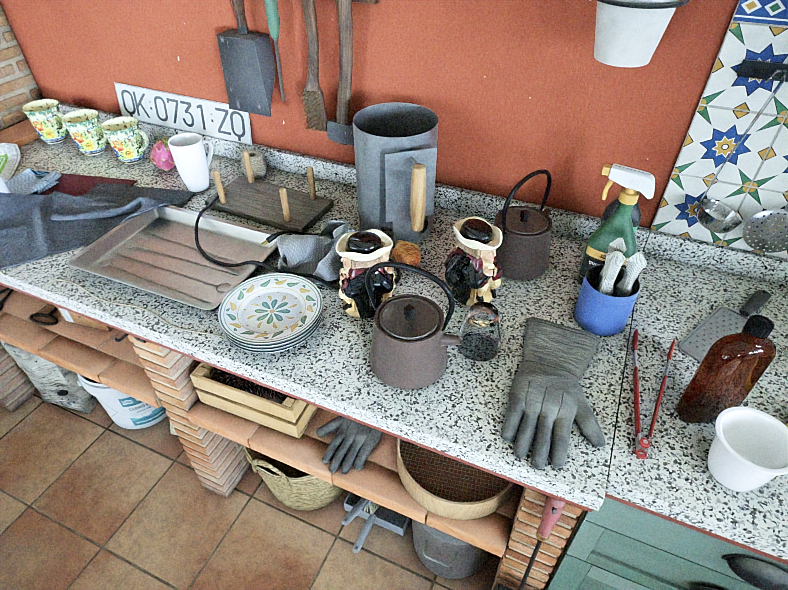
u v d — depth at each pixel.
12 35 1.634
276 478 1.489
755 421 0.769
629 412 0.870
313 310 0.997
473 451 0.817
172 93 1.521
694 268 1.157
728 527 0.733
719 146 1.010
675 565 0.902
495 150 1.216
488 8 1.036
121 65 1.537
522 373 0.899
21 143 1.621
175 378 1.318
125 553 1.593
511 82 1.106
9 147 1.562
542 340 0.965
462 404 0.884
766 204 1.039
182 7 1.327
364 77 1.239
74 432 1.916
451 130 1.230
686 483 0.775
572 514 0.952
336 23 1.185
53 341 1.584
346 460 1.254
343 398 0.895
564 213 1.224
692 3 0.899
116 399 1.791
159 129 1.608
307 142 1.429
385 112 1.193
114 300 1.085
